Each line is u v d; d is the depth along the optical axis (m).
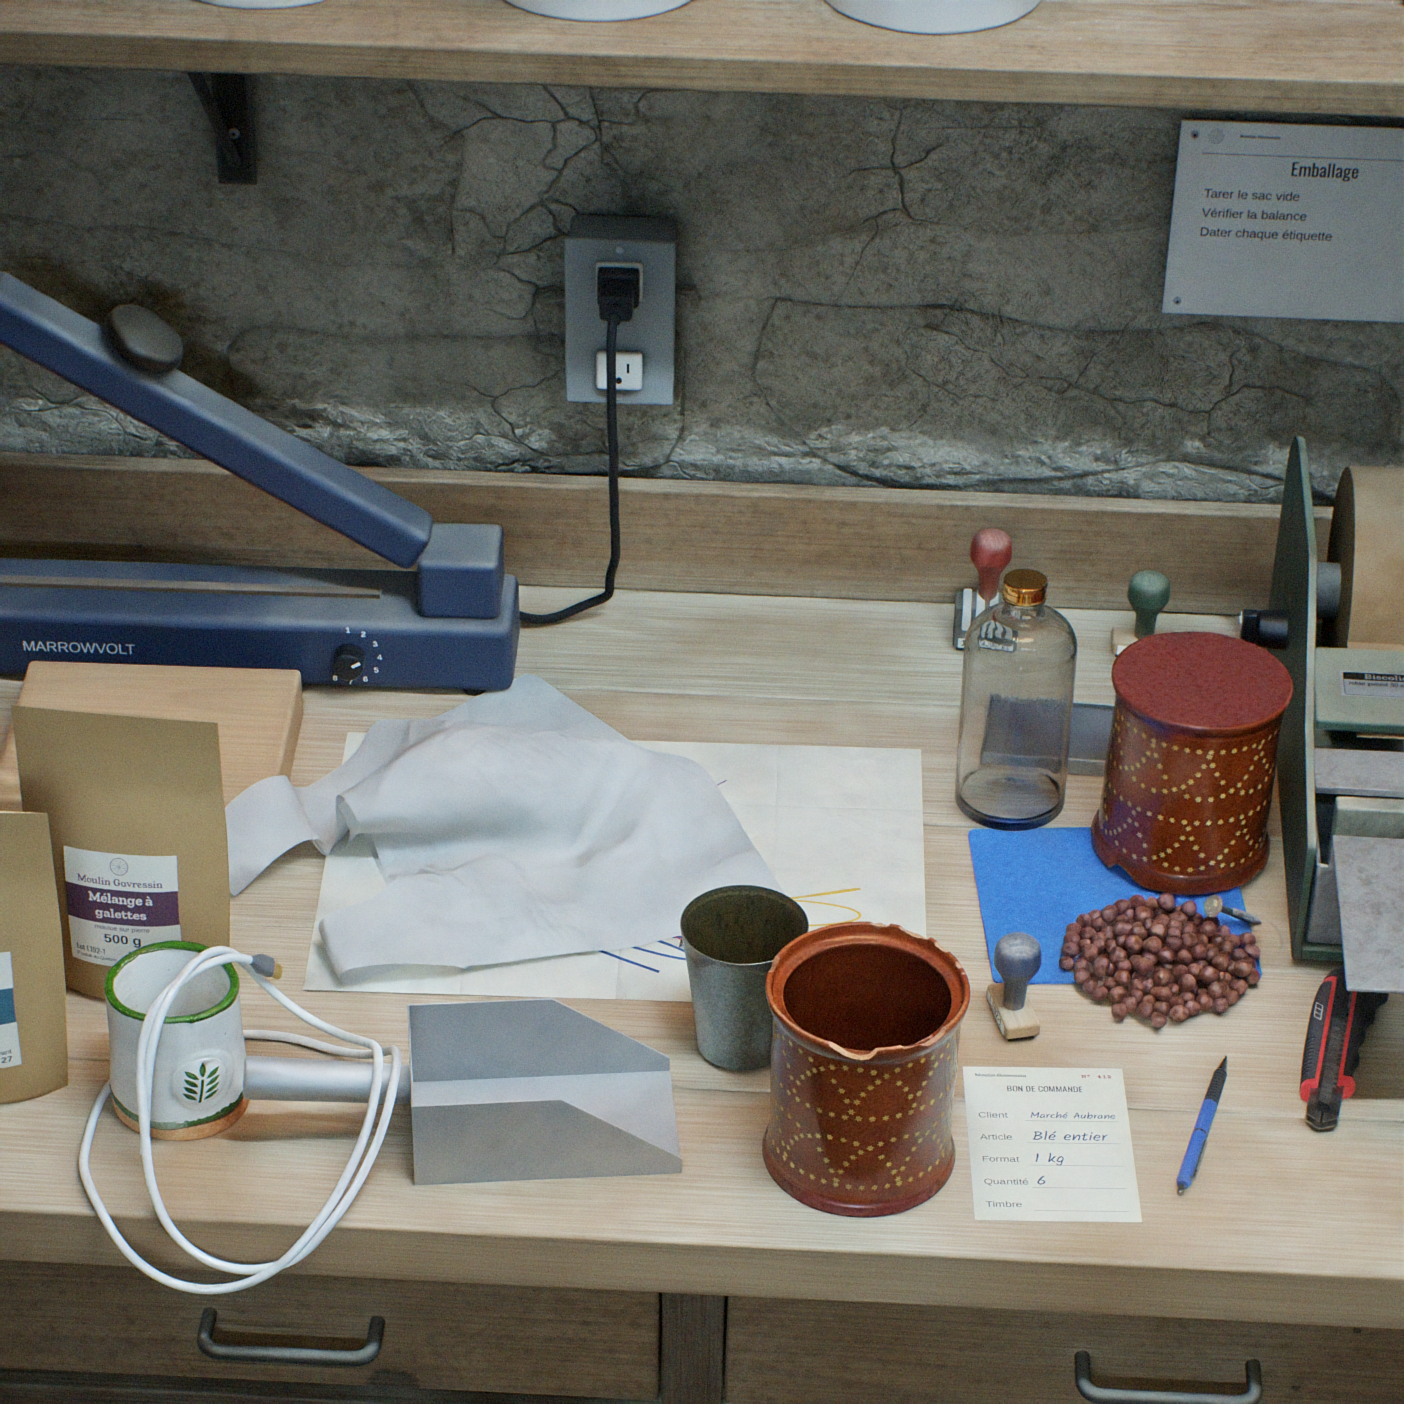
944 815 2.715
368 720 2.796
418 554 2.765
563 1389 2.503
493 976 2.567
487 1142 2.388
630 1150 2.402
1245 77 2.410
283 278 2.824
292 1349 2.445
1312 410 2.830
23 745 2.448
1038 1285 2.374
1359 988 2.391
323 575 2.831
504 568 2.820
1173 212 2.728
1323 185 2.708
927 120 2.706
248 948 2.588
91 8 2.463
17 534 2.933
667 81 2.434
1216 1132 2.455
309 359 2.853
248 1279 2.381
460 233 2.790
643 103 2.707
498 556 2.770
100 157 2.760
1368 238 2.732
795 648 2.877
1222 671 2.613
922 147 2.718
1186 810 2.601
